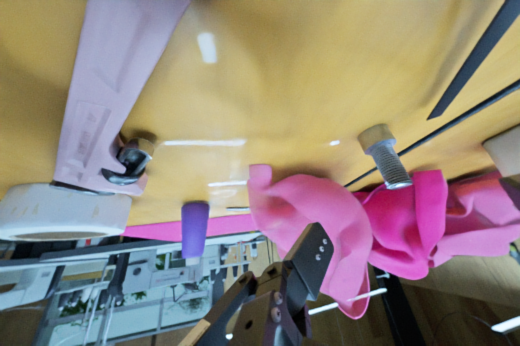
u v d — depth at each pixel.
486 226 0.415
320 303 4.627
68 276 2.740
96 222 0.192
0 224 0.155
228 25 0.074
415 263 0.294
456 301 3.555
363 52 0.094
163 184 0.221
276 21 0.075
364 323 4.571
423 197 0.285
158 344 3.768
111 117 0.089
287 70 0.097
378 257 0.387
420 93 0.129
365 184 0.362
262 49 0.085
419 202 0.288
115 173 0.135
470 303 3.337
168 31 0.060
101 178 0.142
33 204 0.166
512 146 0.201
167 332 3.882
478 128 0.195
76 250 0.853
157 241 0.928
